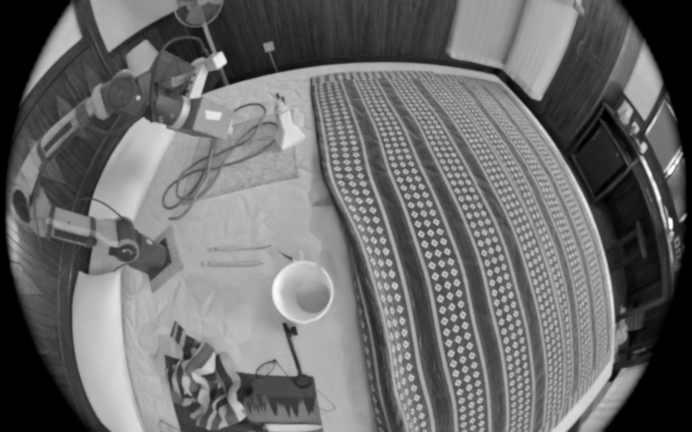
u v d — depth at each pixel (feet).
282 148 1.658
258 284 1.205
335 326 1.086
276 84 2.320
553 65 3.228
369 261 1.096
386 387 0.725
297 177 1.585
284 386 0.894
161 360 0.858
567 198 1.414
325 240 1.343
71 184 0.960
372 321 0.900
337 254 1.297
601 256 1.037
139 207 1.386
